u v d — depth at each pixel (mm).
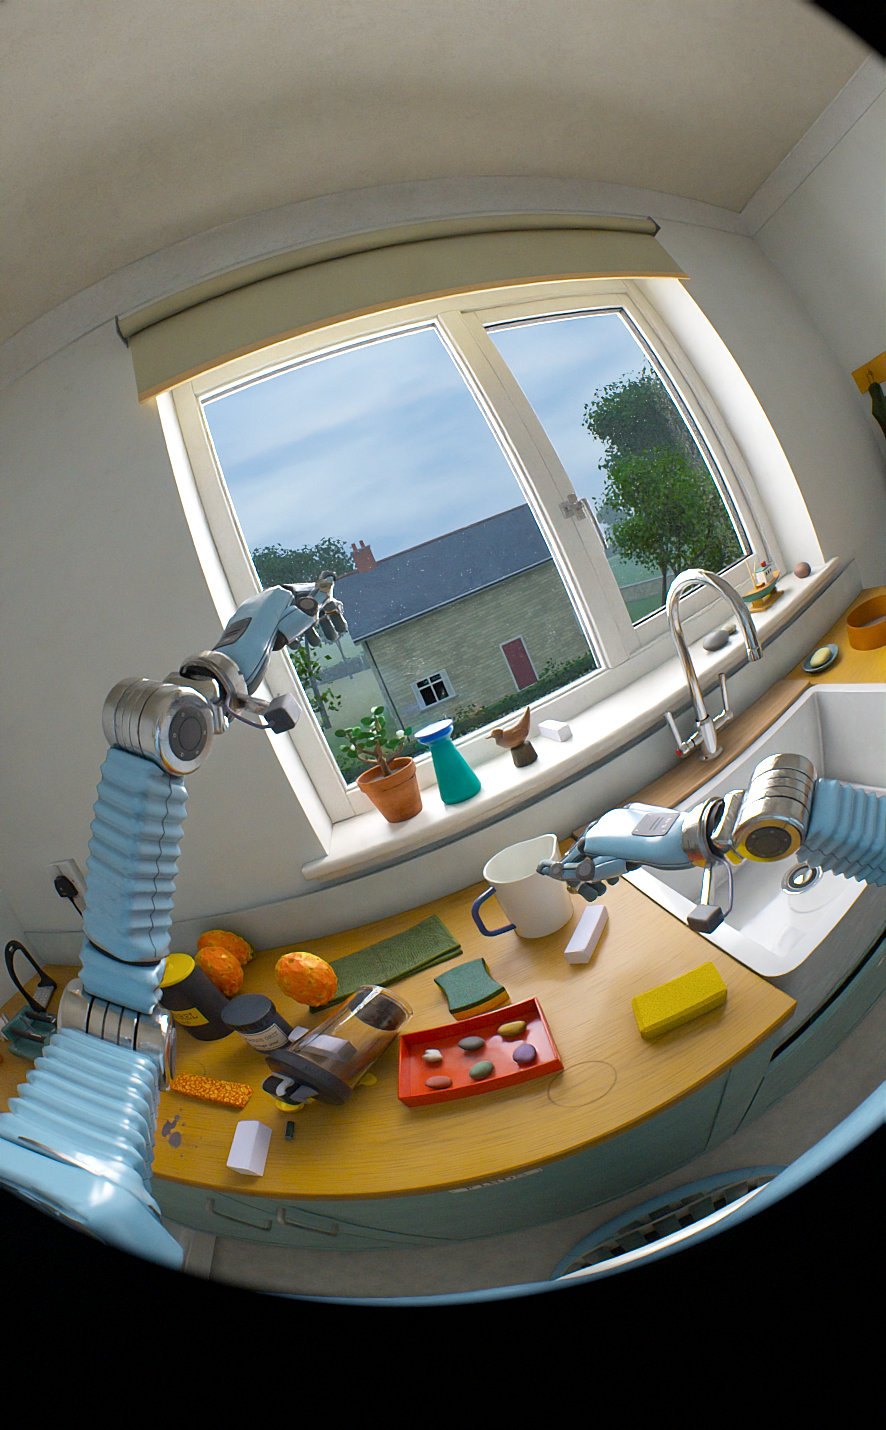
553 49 375
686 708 794
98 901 231
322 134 609
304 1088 234
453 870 714
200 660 367
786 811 213
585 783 751
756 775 269
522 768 805
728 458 1106
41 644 726
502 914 588
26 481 760
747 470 1095
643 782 760
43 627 731
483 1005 378
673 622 732
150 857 260
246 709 354
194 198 661
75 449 778
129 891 233
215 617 766
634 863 339
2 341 699
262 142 578
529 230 915
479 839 725
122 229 638
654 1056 194
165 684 315
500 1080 234
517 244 902
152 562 767
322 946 644
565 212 974
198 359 796
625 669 985
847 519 942
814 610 847
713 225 1064
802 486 927
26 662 718
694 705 729
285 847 726
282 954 639
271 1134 185
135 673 741
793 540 1009
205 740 323
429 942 565
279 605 450
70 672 727
